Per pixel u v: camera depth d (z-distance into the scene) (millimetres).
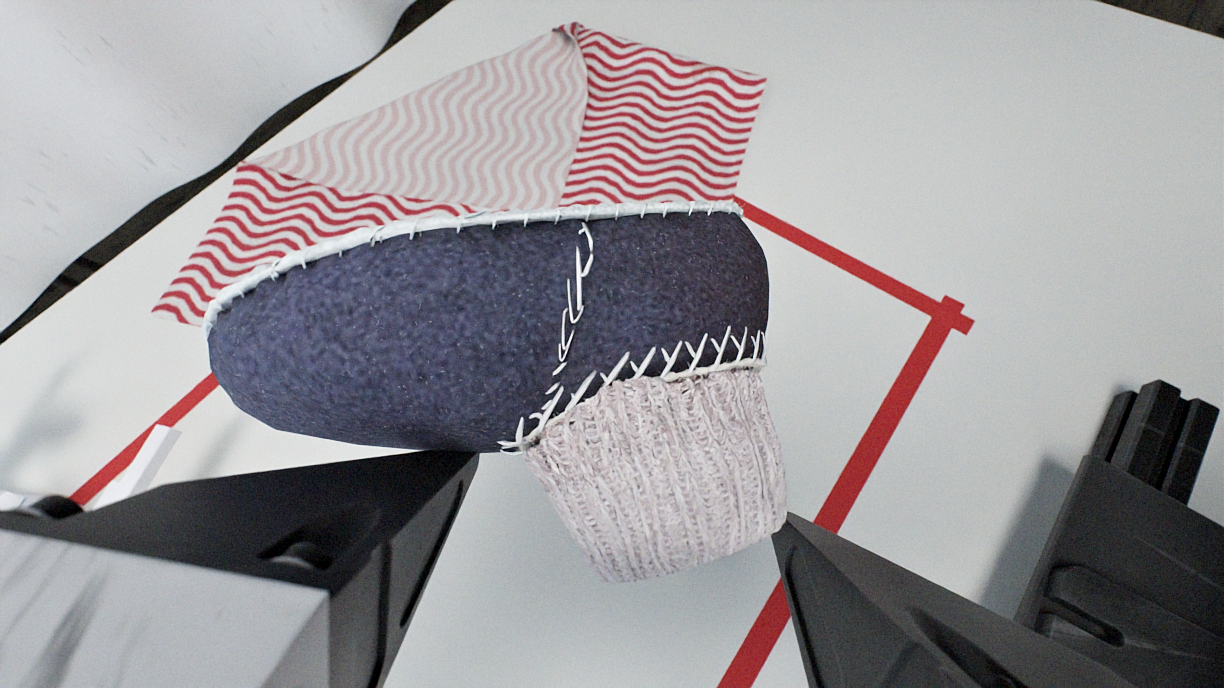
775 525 92
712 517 84
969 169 375
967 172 374
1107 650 210
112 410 343
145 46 362
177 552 51
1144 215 348
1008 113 395
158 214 1479
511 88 443
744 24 463
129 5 347
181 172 422
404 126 425
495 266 86
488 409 87
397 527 67
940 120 397
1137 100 391
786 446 300
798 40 448
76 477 325
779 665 255
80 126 362
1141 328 314
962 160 379
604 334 93
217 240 398
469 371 84
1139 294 324
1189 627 211
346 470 83
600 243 96
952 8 451
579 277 91
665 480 86
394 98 455
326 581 52
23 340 373
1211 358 303
